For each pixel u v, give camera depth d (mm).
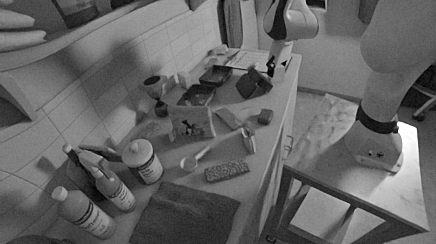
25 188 384
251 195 494
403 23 260
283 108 730
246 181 527
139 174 511
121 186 443
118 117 676
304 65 2014
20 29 338
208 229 433
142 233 428
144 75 757
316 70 1986
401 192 397
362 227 1017
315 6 1485
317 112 685
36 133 390
